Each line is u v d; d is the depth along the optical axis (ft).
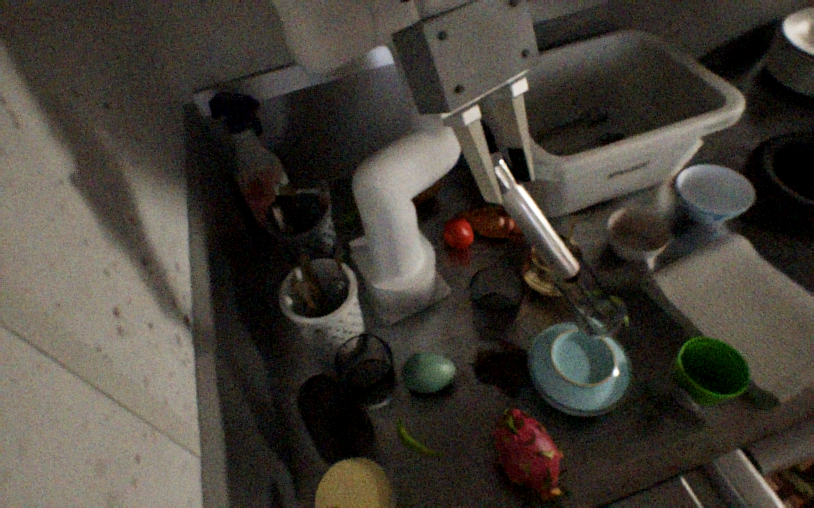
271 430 2.054
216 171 2.686
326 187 2.513
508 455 1.902
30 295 0.931
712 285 2.460
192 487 1.337
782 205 2.709
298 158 3.168
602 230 2.841
